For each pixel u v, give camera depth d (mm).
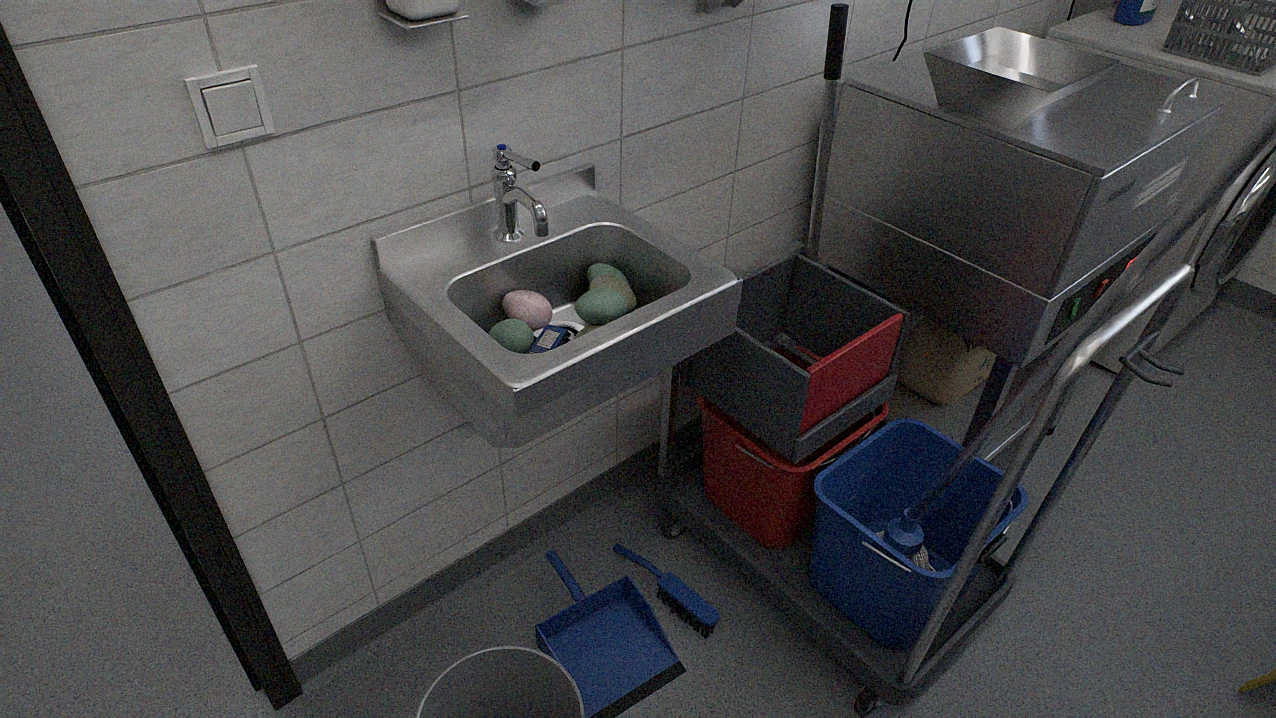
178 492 1152
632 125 1389
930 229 1597
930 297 1661
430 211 1208
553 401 1041
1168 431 2177
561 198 1341
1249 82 1832
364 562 1496
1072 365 955
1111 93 1570
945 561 1658
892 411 1936
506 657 1271
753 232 1786
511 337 1177
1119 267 1658
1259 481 2042
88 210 910
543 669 1268
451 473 1531
